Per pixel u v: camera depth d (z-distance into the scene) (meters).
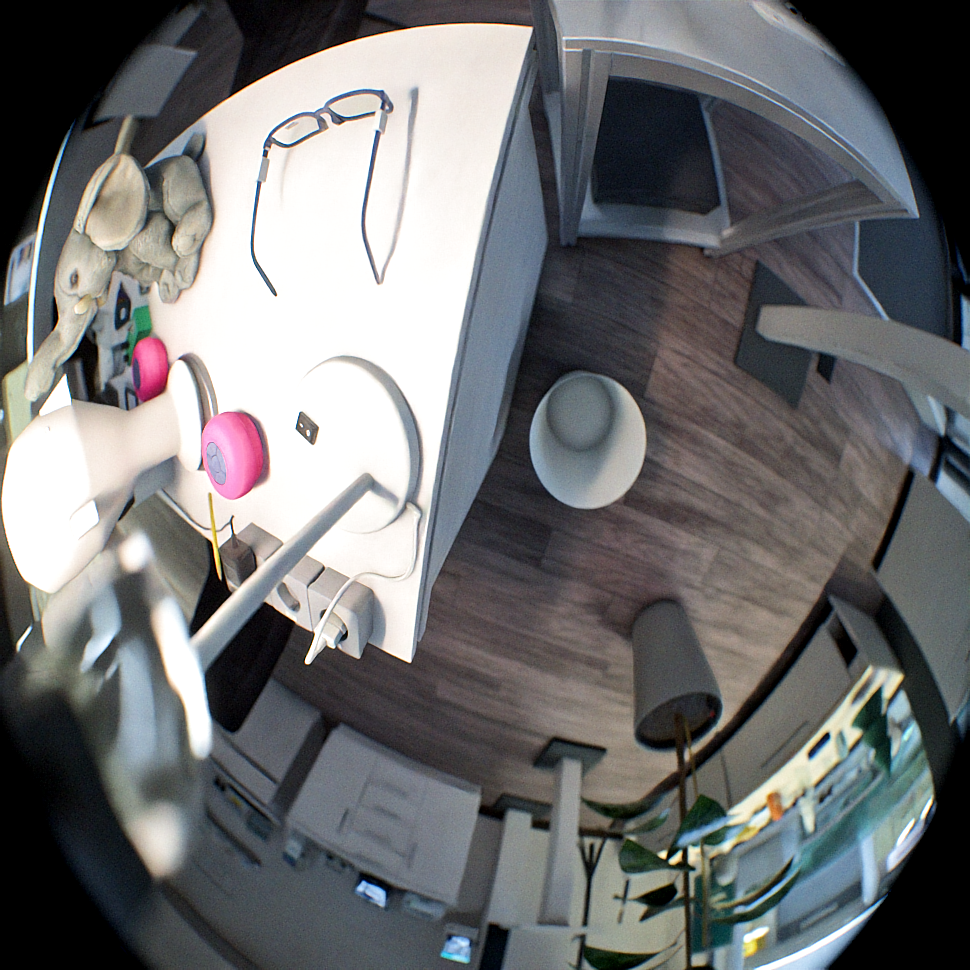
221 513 0.391
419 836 1.597
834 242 0.450
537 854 1.917
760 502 0.896
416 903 1.279
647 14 0.069
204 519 0.413
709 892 1.000
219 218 0.222
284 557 0.176
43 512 0.083
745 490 0.899
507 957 1.085
